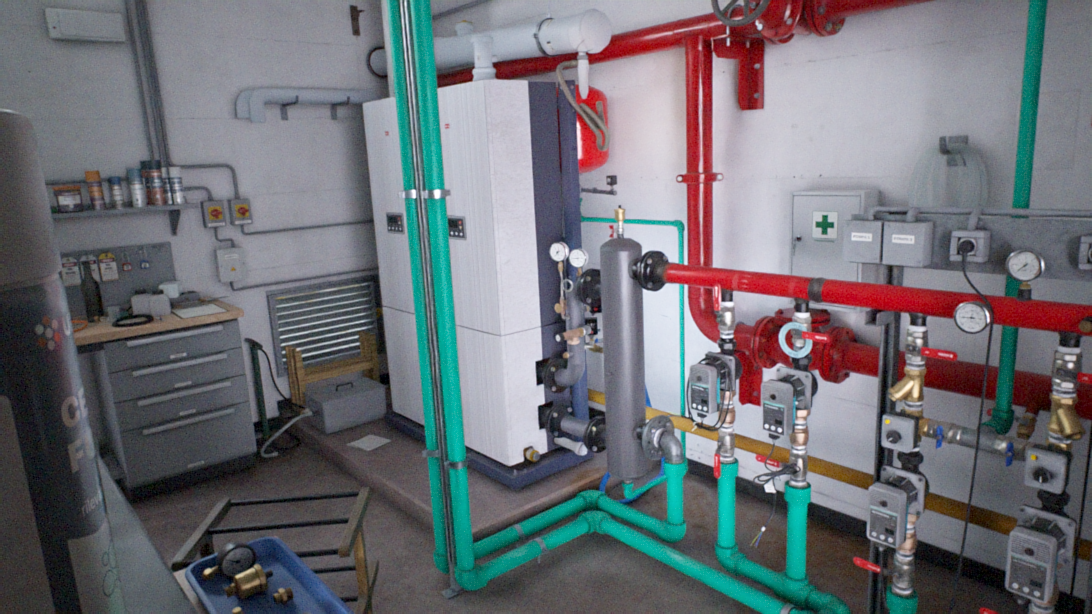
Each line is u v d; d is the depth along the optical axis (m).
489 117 3.037
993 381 2.313
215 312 3.702
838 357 2.701
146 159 3.925
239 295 4.334
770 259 3.082
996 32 2.307
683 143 3.329
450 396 2.497
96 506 0.248
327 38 4.480
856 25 2.639
